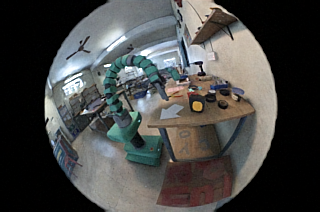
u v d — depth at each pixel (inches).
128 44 113.60
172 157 22.32
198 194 6.16
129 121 24.62
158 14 38.93
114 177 22.77
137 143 29.55
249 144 5.86
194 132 33.43
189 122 10.73
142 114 77.81
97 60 97.42
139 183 21.10
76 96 80.97
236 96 9.54
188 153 24.80
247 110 6.91
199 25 16.39
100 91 149.18
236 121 13.99
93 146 46.59
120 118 21.92
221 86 16.29
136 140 28.87
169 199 7.03
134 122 25.40
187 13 15.56
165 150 36.87
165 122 12.34
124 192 14.85
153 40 135.16
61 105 38.02
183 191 8.51
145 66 15.21
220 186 5.11
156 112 15.79
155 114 15.24
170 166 16.61
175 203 5.47
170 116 13.27
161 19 48.77
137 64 15.99
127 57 16.23
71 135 56.75
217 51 16.50
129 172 27.00
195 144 27.65
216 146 22.31
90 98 121.83
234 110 8.77
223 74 18.73
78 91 81.89
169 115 13.60
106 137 56.80
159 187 18.70
